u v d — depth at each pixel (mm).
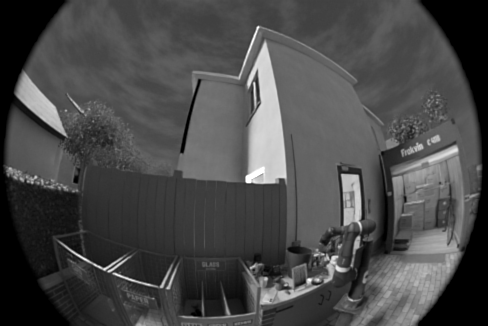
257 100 3141
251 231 1244
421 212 1244
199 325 398
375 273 977
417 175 1883
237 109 4093
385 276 747
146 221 993
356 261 511
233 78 4153
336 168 1819
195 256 1032
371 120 5020
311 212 1478
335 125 2133
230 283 1015
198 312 624
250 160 2937
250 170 2869
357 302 335
